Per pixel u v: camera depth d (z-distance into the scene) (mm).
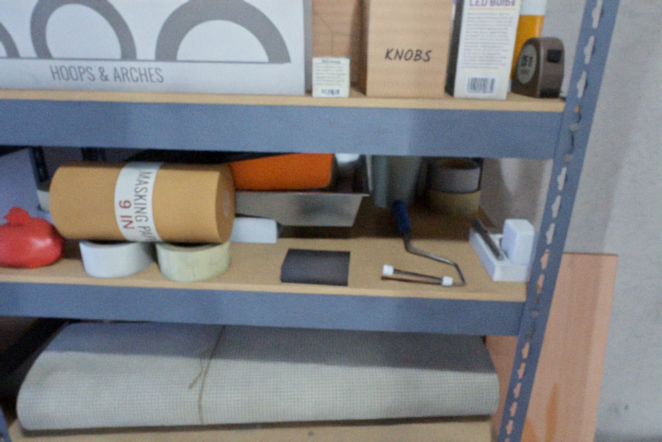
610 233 1114
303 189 772
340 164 1027
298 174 722
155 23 540
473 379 804
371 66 554
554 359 1166
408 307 656
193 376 786
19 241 671
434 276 658
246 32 544
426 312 658
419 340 874
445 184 918
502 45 538
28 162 1116
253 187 737
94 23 542
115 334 877
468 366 820
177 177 624
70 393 760
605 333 1149
